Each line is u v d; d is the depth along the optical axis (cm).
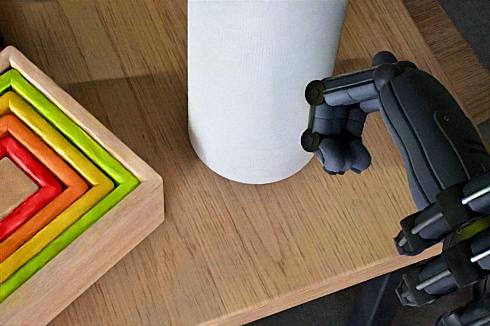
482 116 122.3
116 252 79.2
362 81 49.7
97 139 79.3
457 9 188.0
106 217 75.8
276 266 80.8
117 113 87.3
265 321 158.2
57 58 90.0
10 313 72.1
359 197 83.8
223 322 79.0
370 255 81.4
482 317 35.3
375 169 85.1
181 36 91.3
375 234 82.3
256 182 84.1
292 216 82.9
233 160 81.8
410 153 47.1
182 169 84.8
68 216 76.4
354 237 82.1
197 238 81.8
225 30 68.6
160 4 93.0
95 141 79.5
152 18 92.2
